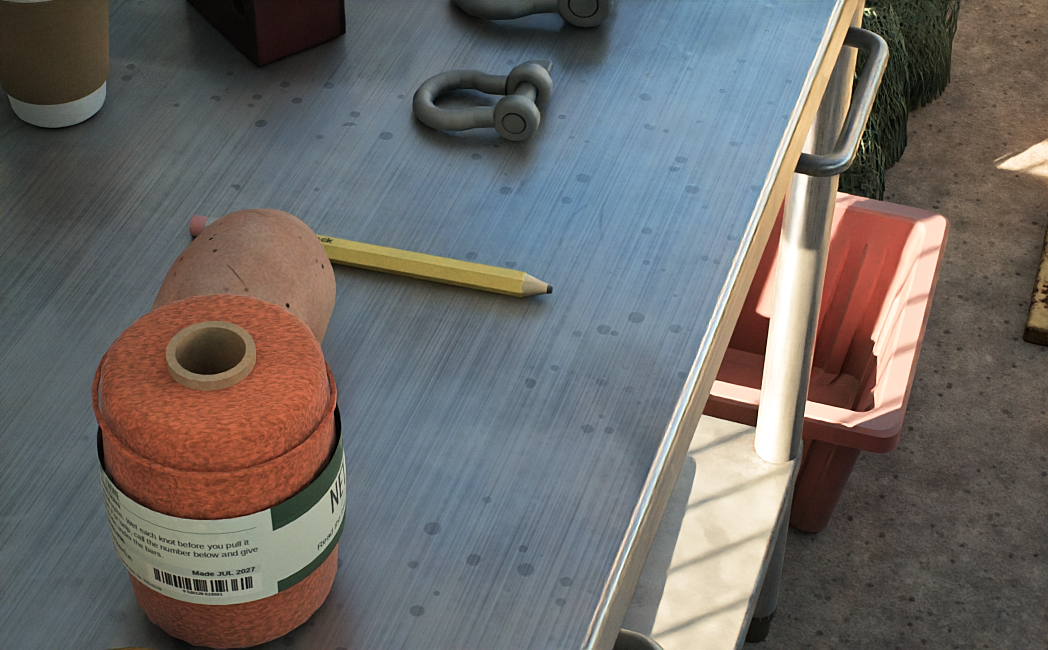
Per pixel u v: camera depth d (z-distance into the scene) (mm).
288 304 761
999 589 1901
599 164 917
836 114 1467
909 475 2011
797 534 1950
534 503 759
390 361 817
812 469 1876
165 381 651
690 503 1658
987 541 1946
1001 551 1936
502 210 891
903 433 2056
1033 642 1853
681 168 916
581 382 809
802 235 1538
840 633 1859
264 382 651
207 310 677
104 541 743
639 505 760
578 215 889
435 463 774
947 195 2351
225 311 677
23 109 926
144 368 655
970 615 1876
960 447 2041
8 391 802
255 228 776
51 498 758
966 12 2644
